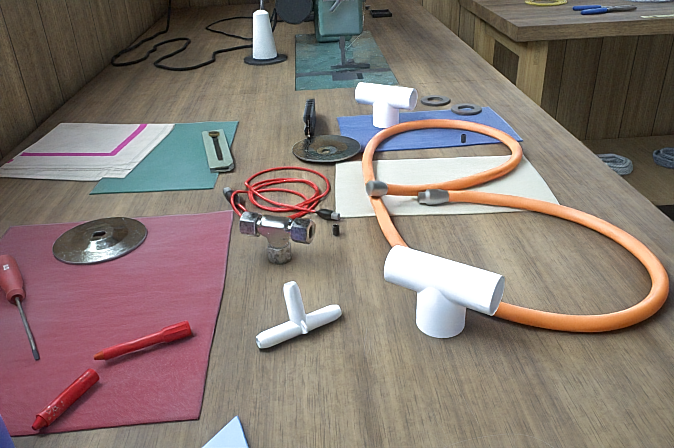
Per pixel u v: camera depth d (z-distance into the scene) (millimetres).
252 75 1238
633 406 414
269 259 596
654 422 401
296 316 487
